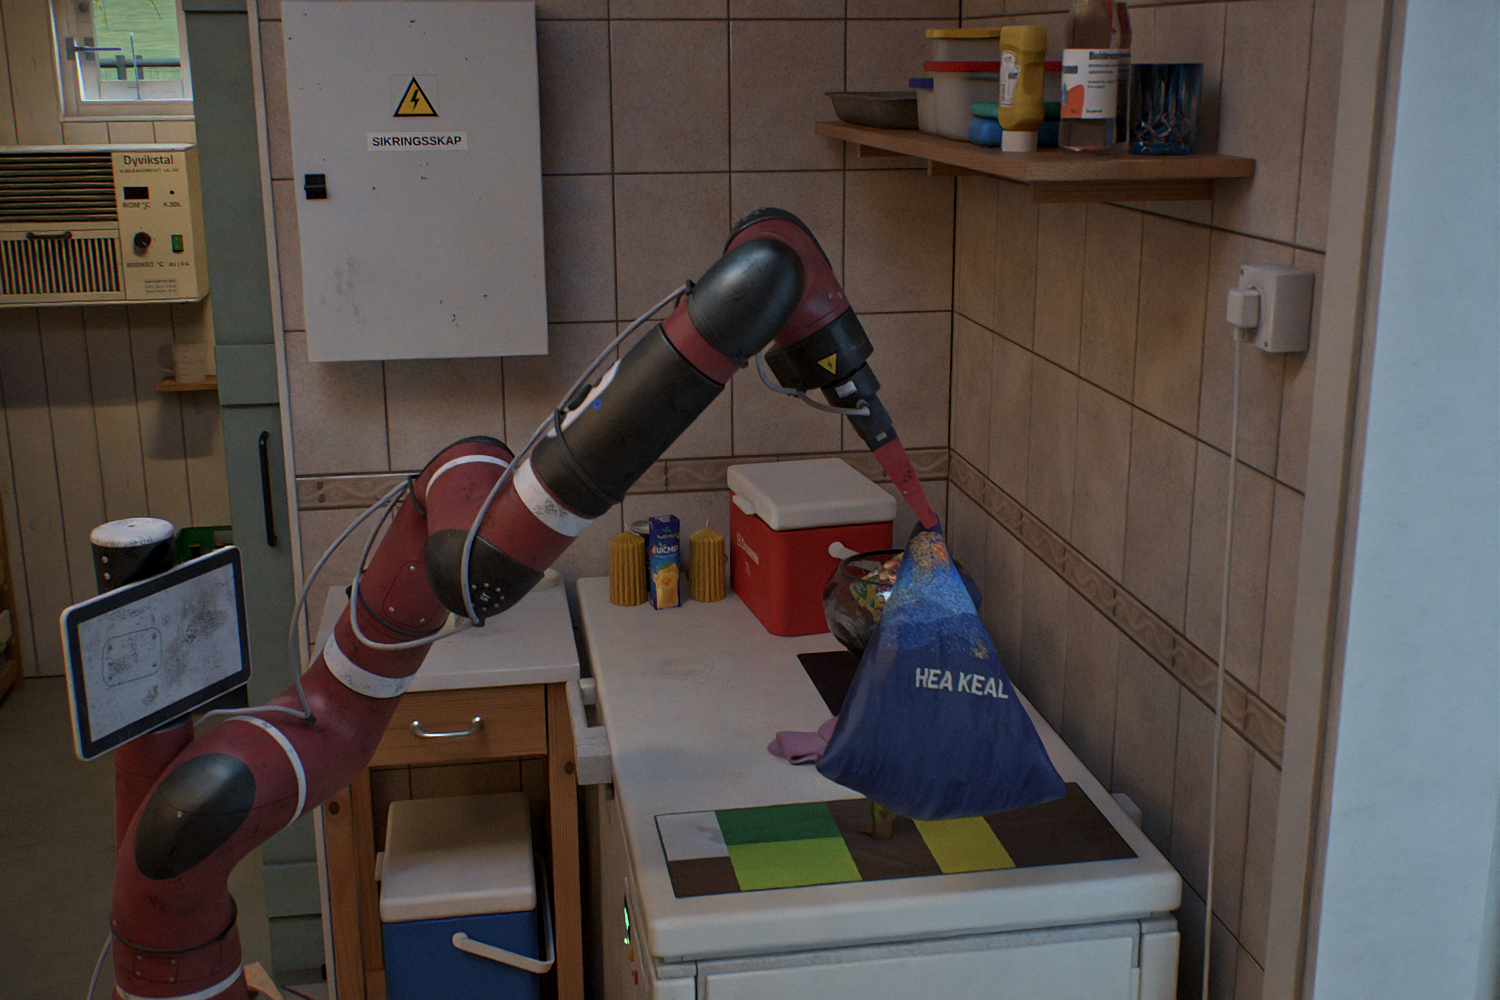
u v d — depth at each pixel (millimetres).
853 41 2909
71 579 4908
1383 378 1639
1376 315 1622
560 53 2832
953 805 1736
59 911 3611
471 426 2973
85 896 3675
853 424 1643
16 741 4508
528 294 2799
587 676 2866
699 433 3047
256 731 1794
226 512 4934
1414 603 1711
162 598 1751
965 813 1752
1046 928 1934
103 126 4600
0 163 4532
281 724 1820
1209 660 2045
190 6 2843
